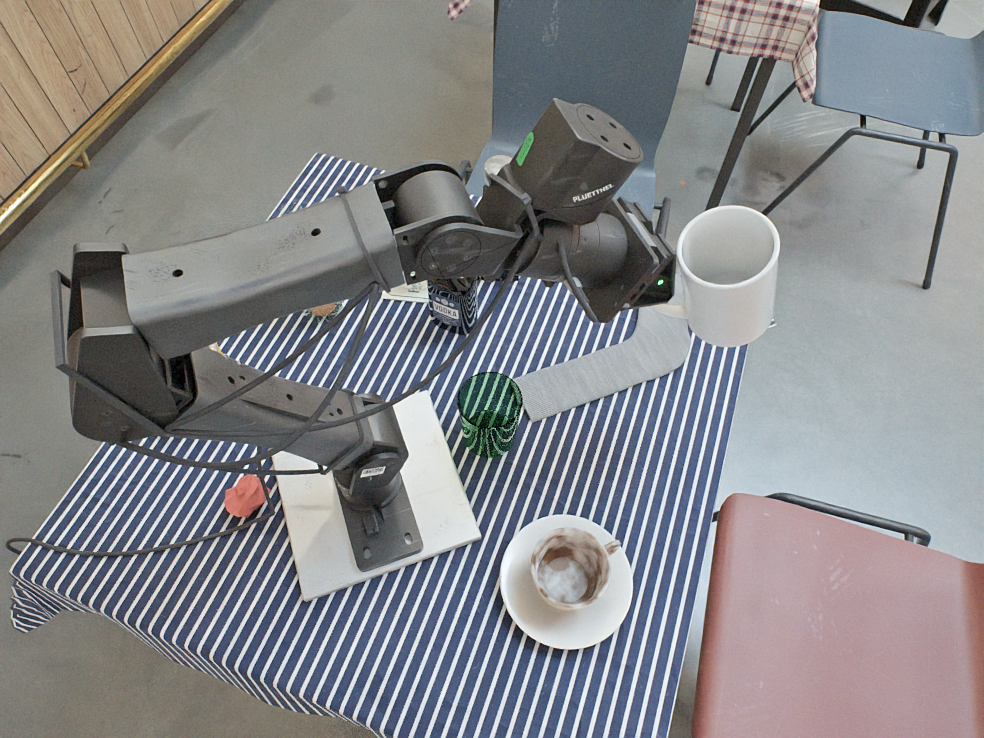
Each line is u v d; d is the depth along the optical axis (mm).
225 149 2188
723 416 871
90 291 448
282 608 742
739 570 1057
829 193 2119
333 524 779
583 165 457
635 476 827
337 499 795
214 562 767
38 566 762
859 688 982
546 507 805
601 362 901
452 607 745
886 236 2030
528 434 854
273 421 566
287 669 711
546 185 461
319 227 453
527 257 508
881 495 1606
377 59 2438
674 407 877
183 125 2244
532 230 496
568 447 845
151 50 2244
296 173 2135
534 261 510
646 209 1462
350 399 660
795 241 2015
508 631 732
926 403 1736
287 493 798
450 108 2305
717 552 1082
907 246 2010
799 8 1366
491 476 825
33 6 1821
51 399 1711
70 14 1930
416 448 830
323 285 451
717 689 970
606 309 570
